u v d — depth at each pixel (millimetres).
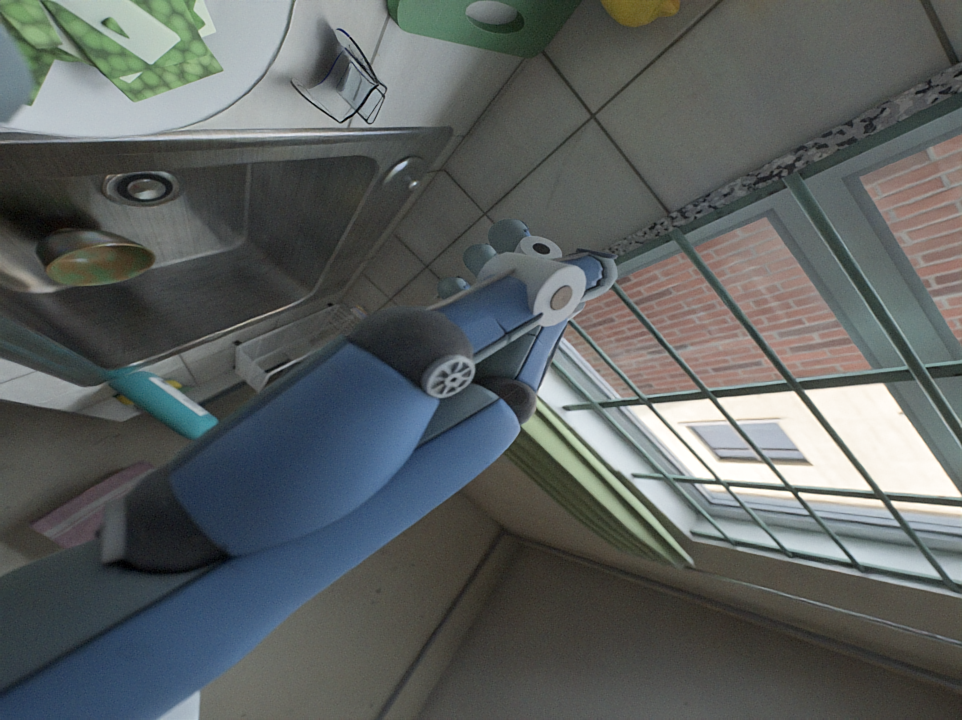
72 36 121
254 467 73
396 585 1541
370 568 1507
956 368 373
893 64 247
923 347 435
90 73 155
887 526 681
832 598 776
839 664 928
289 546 78
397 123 330
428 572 1638
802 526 790
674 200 376
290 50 204
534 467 859
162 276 591
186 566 73
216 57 174
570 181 417
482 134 431
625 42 308
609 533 975
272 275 697
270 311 681
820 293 461
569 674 1249
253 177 511
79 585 69
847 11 241
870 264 405
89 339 507
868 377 424
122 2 119
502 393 120
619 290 506
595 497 814
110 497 1022
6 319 282
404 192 487
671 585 1239
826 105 275
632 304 512
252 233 642
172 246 566
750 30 268
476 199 503
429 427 102
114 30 125
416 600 1565
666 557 888
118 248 478
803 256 442
